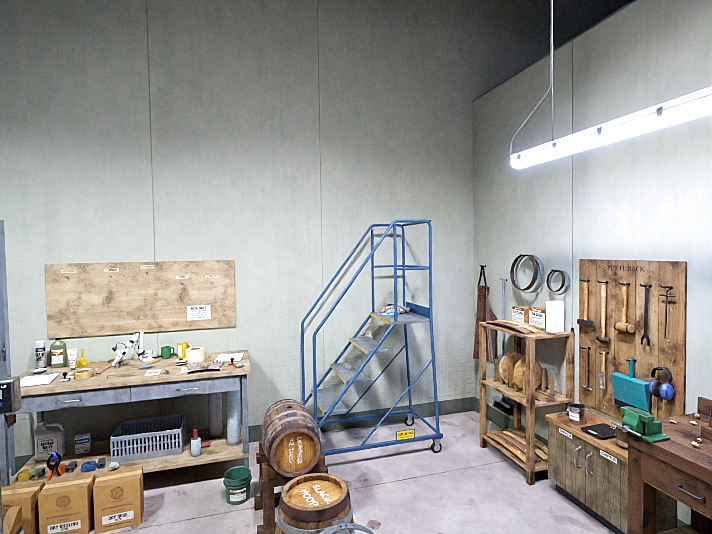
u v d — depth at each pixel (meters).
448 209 4.522
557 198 3.421
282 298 4.043
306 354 4.127
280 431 2.601
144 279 3.677
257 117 3.926
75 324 3.536
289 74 3.998
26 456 3.479
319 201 4.118
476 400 4.649
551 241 3.497
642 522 2.136
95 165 3.559
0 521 2.011
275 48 3.954
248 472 3.155
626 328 2.745
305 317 3.965
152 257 3.706
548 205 3.520
